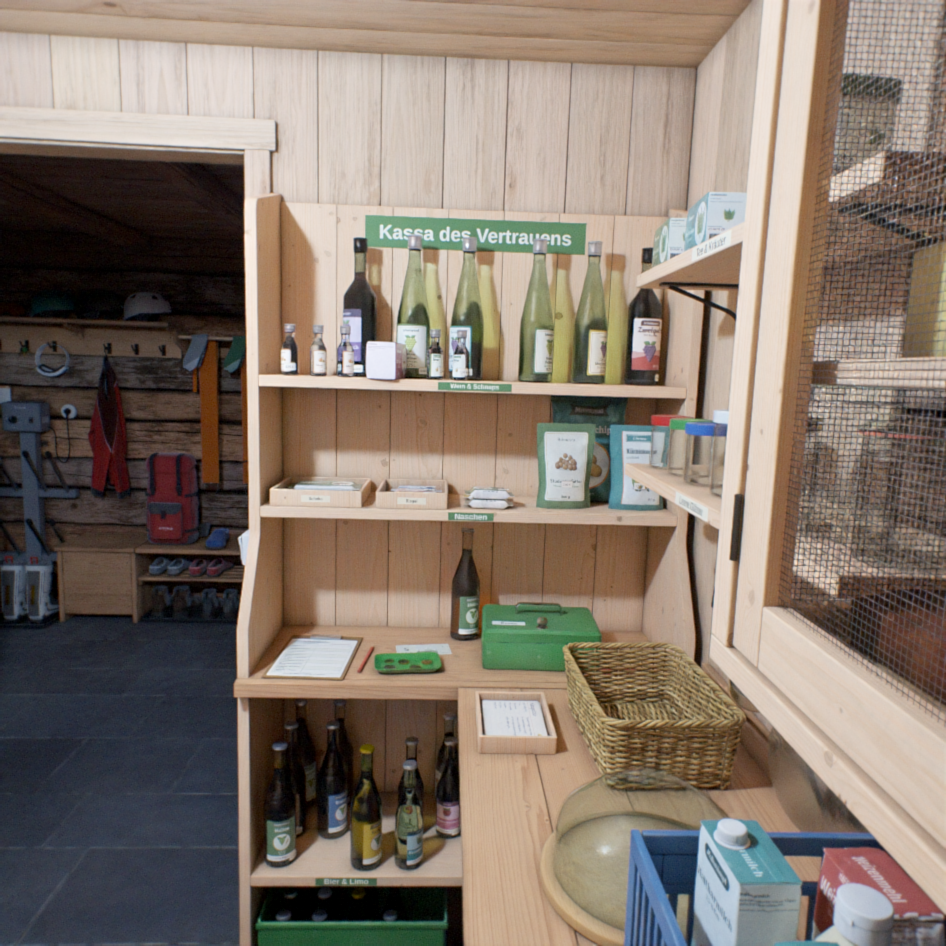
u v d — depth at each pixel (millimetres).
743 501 549
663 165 1699
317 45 1616
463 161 1683
